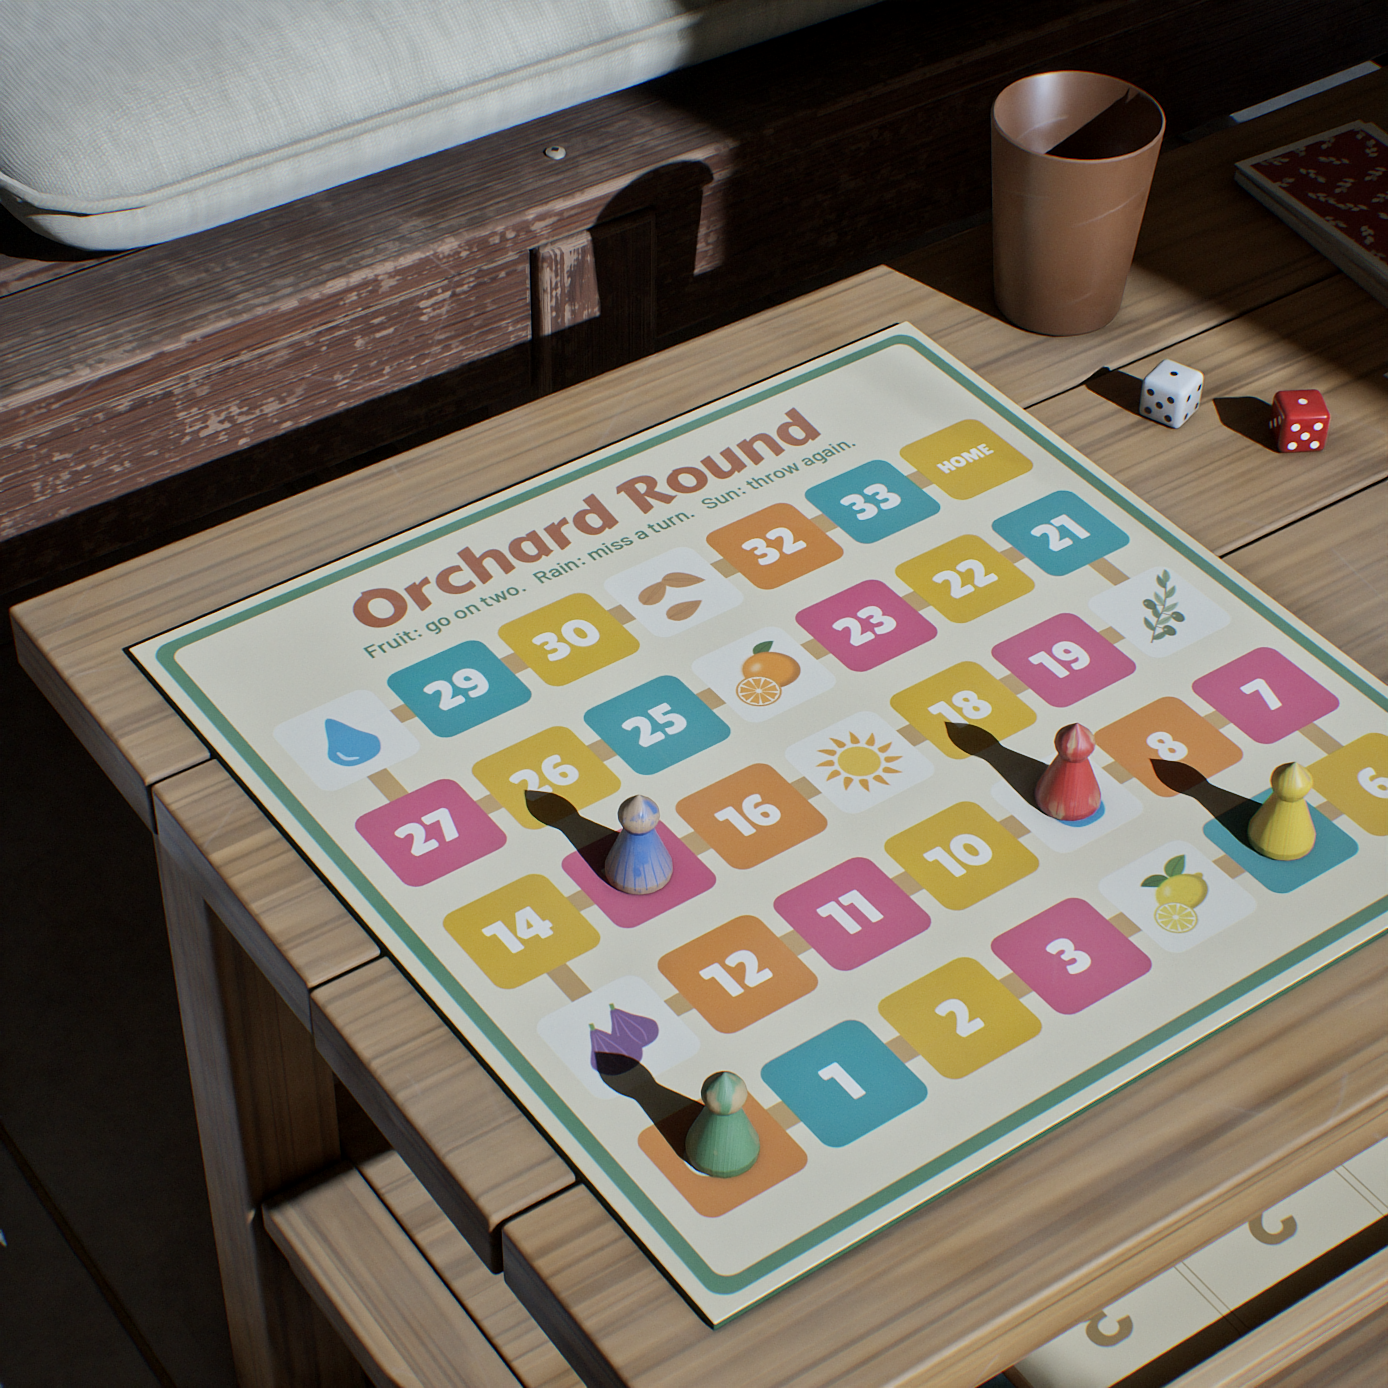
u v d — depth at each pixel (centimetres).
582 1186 76.3
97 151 109.1
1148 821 86.0
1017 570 94.4
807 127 122.6
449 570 94.0
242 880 84.3
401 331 116.6
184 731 88.8
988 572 94.3
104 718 89.2
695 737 88.4
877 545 95.2
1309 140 112.3
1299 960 82.1
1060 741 84.8
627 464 98.2
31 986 138.6
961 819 86.0
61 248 114.1
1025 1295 74.0
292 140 111.6
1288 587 94.4
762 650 91.4
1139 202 101.2
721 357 103.2
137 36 112.5
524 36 116.0
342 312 113.6
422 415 119.9
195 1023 104.7
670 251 122.8
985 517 96.4
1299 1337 102.7
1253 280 107.2
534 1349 103.7
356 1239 107.1
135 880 143.7
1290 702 89.9
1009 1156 77.2
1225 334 104.7
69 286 112.3
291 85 111.9
